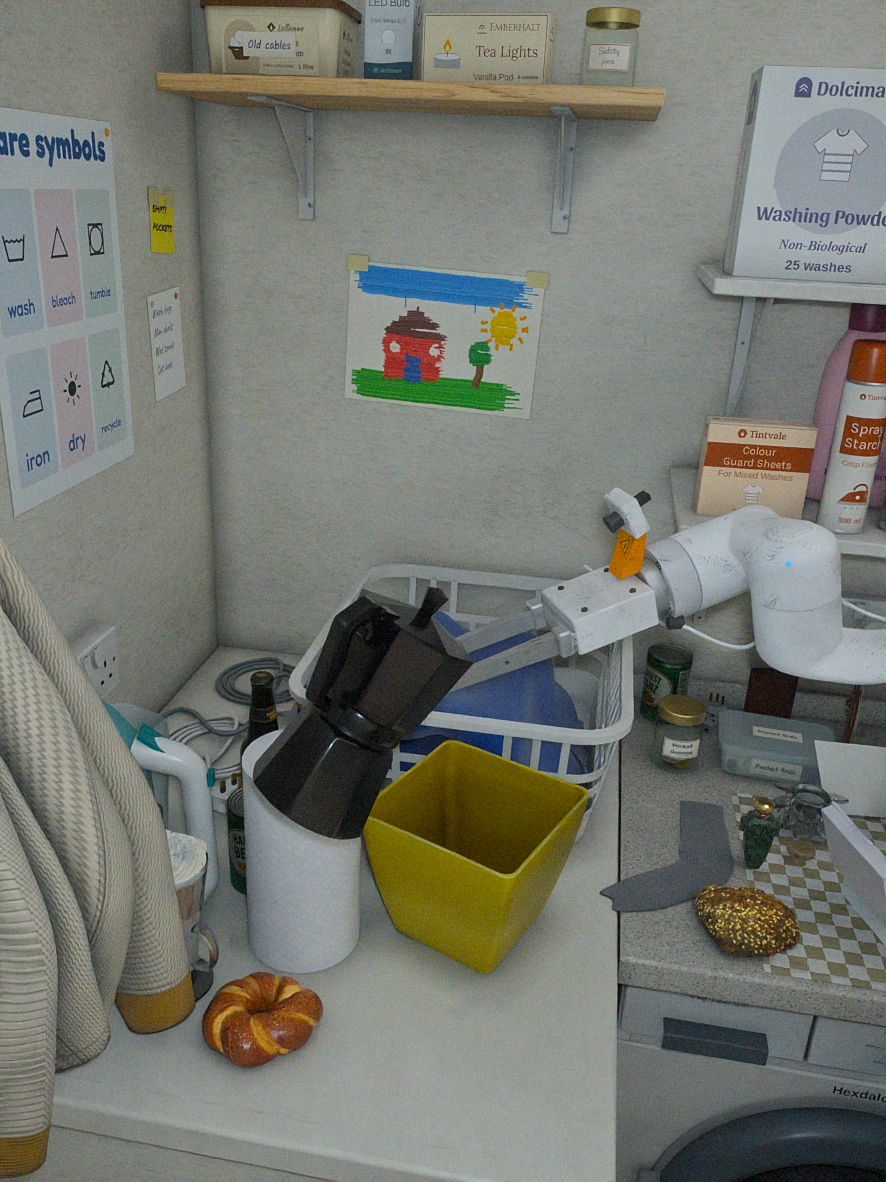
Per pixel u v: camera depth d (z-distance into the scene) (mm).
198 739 1483
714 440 1260
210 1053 954
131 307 1330
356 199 1465
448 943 1068
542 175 1409
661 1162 1296
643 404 1501
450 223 1454
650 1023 1197
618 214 1410
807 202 1141
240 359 1586
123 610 1401
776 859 1273
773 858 1274
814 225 1149
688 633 1623
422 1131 885
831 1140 1166
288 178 1471
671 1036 1166
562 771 1201
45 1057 752
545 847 1019
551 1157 867
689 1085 1230
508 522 1607
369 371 1555
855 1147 1162
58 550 1212
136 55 1272
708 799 1394
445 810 1205
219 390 1611
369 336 1534
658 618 887
